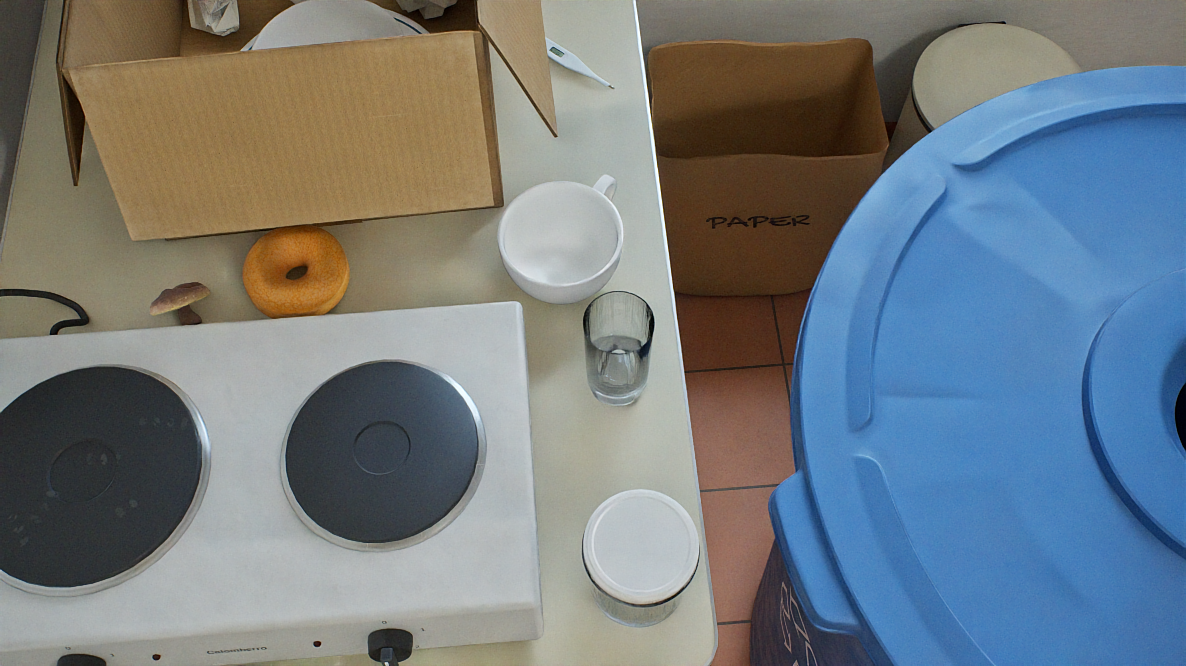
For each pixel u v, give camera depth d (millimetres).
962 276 930
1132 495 830
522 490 894
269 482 898
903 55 1819
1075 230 950
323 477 889
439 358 947
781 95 1755
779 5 1698
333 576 864
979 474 853
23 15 1241
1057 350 899
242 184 952
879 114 1598
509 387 934
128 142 917
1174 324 893
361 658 909
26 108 1163
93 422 912
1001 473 853
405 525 871
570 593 932
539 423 1001
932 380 888
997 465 856
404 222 1098
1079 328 908
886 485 840
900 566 818
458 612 854
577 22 1212
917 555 823
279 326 962
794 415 904
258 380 939
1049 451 860
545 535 955
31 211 1107
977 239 946
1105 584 814
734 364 1849
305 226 1051
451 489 884
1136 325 893
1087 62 1871
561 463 984
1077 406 877
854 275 932
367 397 920
